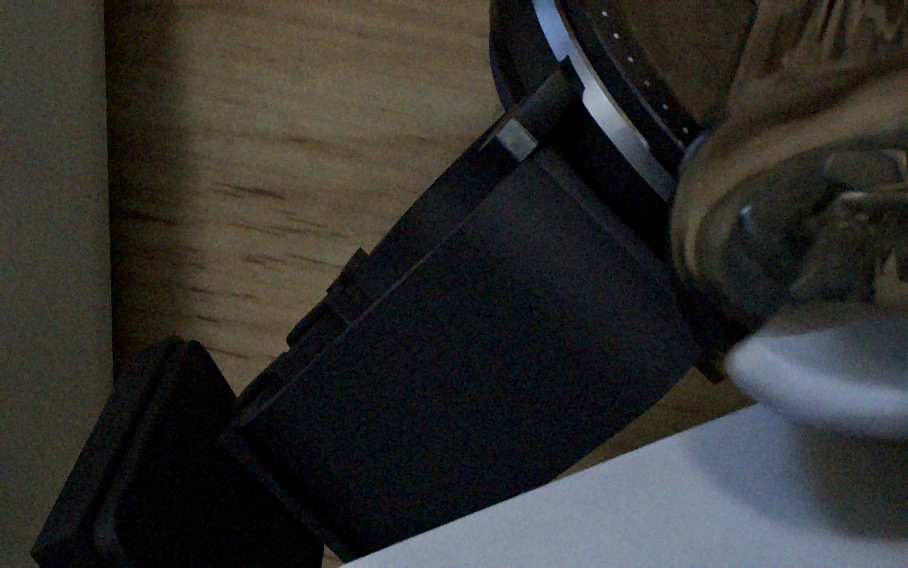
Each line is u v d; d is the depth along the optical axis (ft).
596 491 0.271
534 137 0.408
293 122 0.653
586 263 0.407
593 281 0.407
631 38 0.428
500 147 0.408
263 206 0.679
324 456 0.463
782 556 0.219
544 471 0.434
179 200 0.696
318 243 0.677
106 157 0.661
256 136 0.664
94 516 0.438
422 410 0.440
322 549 0.559
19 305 0.599
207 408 0.519
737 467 0.251
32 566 0.664
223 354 0.728
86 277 0.649
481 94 0.613
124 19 0.662
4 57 0.546
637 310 0.408
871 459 0.232
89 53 0.612
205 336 0.727
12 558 0.644
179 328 0.731
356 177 0.653
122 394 0.504
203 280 0.712
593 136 0.418
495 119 0.616
